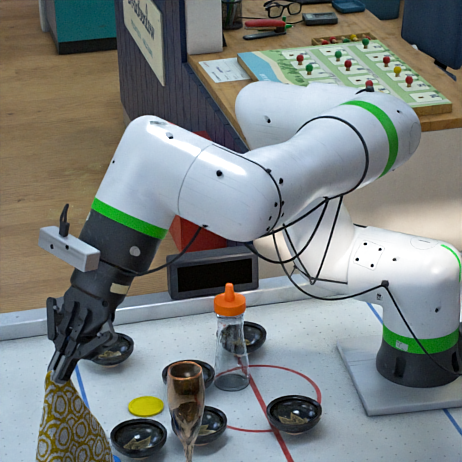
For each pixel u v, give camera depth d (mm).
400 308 2333
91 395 2412
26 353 2553
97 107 6001
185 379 2001
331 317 2648
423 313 2319
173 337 2593
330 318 2644
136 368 2492
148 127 1700
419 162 3726
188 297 2661
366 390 2372
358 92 2020
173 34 4376
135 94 5351
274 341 2569
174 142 1682
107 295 1713
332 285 2400
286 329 2609
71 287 1757
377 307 2680
